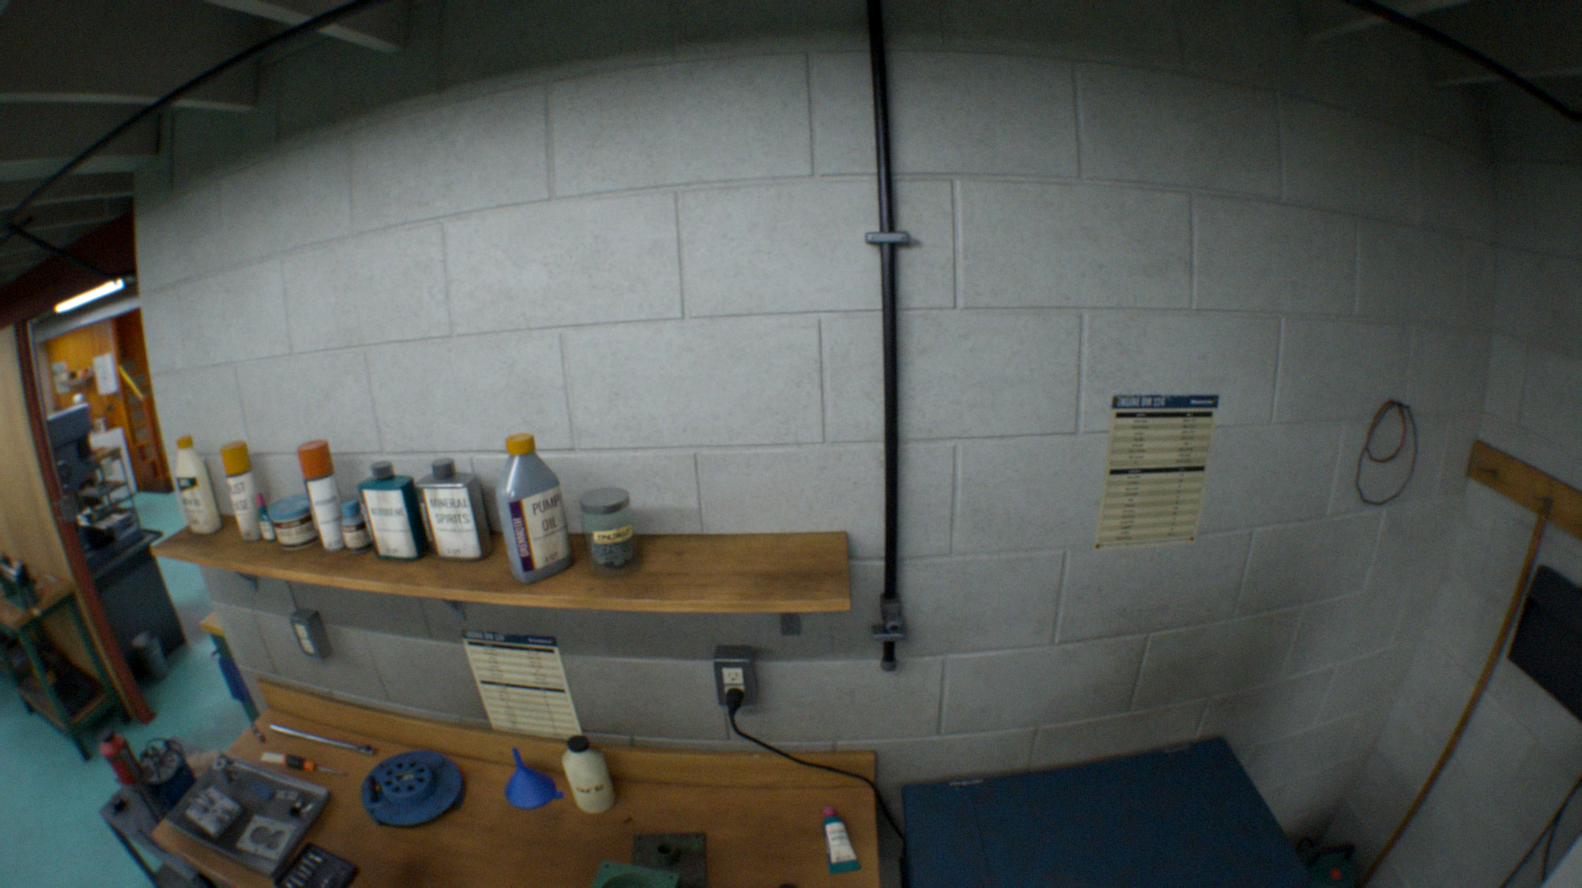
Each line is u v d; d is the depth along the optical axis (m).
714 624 1.154
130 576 2.420
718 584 0.937
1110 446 1.038
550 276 1.004
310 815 0.966
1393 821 1.046
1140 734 1.203
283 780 1.062
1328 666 1.160
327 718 1.285
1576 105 0.497
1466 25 0.627
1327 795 1.288
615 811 1.157
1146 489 1.055
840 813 1.154
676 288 1.003
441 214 0.981
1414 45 0.783
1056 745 1.211
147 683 2.312
